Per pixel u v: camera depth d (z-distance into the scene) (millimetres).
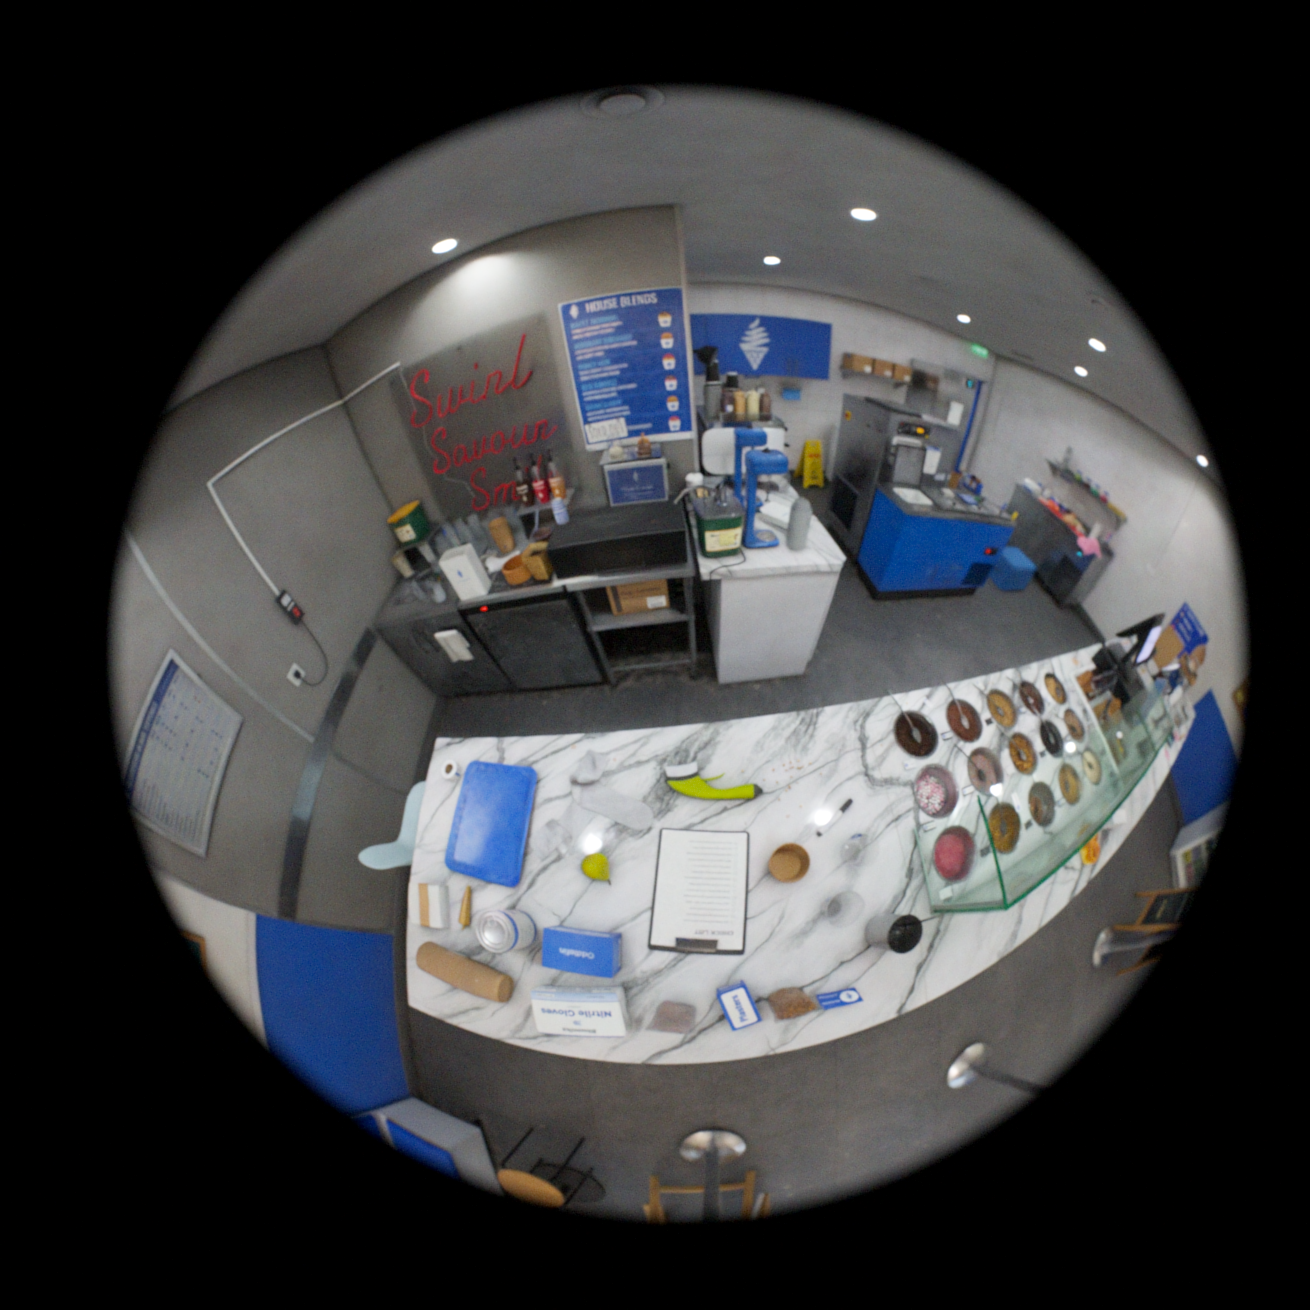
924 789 791
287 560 838
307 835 770
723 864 709
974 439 3301
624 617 1739
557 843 753
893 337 2399
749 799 812
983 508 1820
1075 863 433
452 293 734
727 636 1764
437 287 674
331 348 641
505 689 2075
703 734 942
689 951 578
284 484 725
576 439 1536
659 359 1235
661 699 2082
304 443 773
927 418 1716
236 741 513
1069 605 2312
